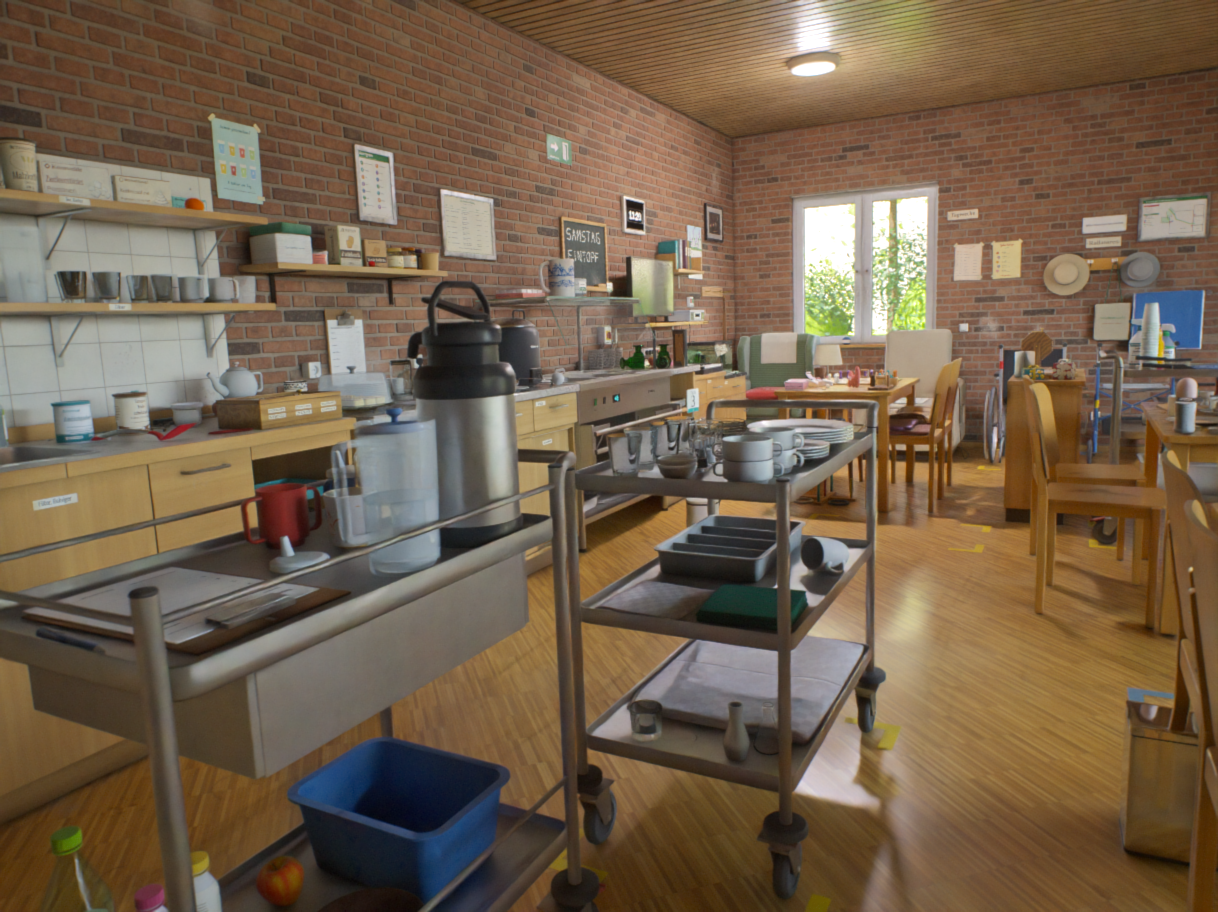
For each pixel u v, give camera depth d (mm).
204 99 3227
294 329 3645
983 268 7281
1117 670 2835
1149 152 6614
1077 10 5007
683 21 4933
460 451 1312
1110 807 2064
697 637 1771
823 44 5451
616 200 6148
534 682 2922
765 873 1869
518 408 3940
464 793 1524
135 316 3015
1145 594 3565
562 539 1463
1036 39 5518
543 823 1559
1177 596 1899
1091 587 3680
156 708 816
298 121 3624
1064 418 4657
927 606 3523
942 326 7505
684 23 4967
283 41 3537
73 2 2798
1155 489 3424
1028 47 5681
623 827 2060
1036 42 5581
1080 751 2329
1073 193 6892
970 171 7218
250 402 2791
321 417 3009
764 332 8266
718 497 1703
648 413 5290
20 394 2693
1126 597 3538
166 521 1290
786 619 1649
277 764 958
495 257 4864
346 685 1046
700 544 2241
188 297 2922
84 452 2409
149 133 3042
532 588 3974
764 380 8082
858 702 2467
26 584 2152
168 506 2484
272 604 1056
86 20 2839
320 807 1390
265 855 1490
